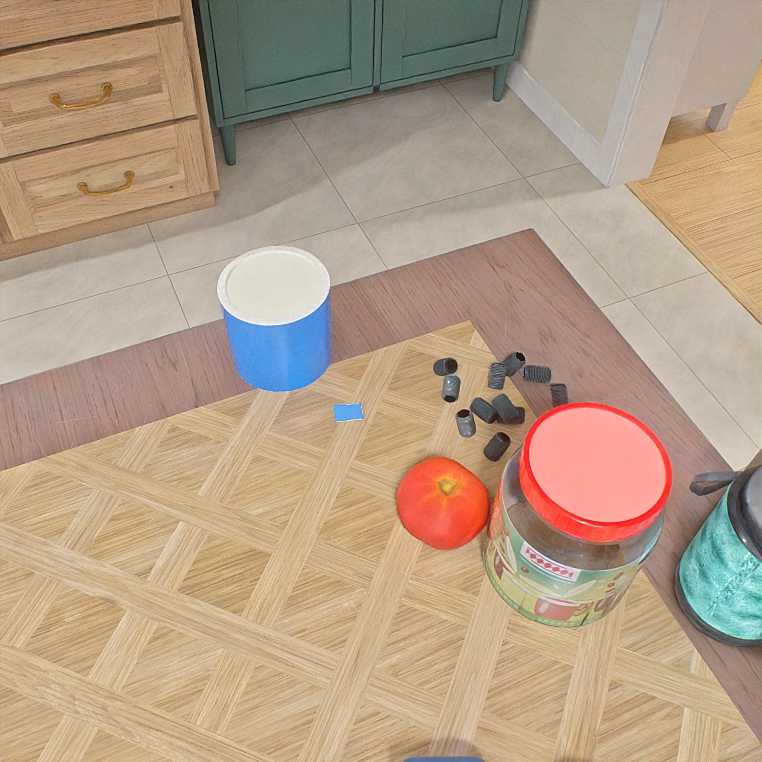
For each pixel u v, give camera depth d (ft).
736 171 6.904
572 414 1.614
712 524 1.648
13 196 5.264
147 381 2.201
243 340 2.050
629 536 1.494
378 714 1.676
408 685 1.715
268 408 2.153
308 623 1.792
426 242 6.218
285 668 1.729
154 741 1.629
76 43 4.720
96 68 4.901
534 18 6.941
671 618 1.825
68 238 6.048
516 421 2.122
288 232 6.239
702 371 5.504
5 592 1.813
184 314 5.678
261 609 1.809
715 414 5.280
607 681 1.733
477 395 2.202
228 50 5.904
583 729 1.670
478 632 1.791
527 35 7.116
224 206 6.406
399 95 7.448
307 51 6.205
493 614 1.818
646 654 1.772
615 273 6.073
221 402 2.160
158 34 4.885
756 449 5.118
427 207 6.475
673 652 1.776
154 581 1.841
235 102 6.242
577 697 1.710
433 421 2.144
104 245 6.087
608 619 1.819
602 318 2.400
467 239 6.254
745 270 6.141
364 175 6.702
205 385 2.198
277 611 1.807
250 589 1.837
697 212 6.547
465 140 7.049
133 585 1.834
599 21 6.178
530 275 2.503
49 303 5.703
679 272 6.103
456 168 6.800
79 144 5.215
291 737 1.642
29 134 5.004
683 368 5.515
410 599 1.834
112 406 2.145
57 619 1.778
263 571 1.865
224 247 6.113
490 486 2.025
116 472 2.016
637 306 5.866
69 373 2.209
